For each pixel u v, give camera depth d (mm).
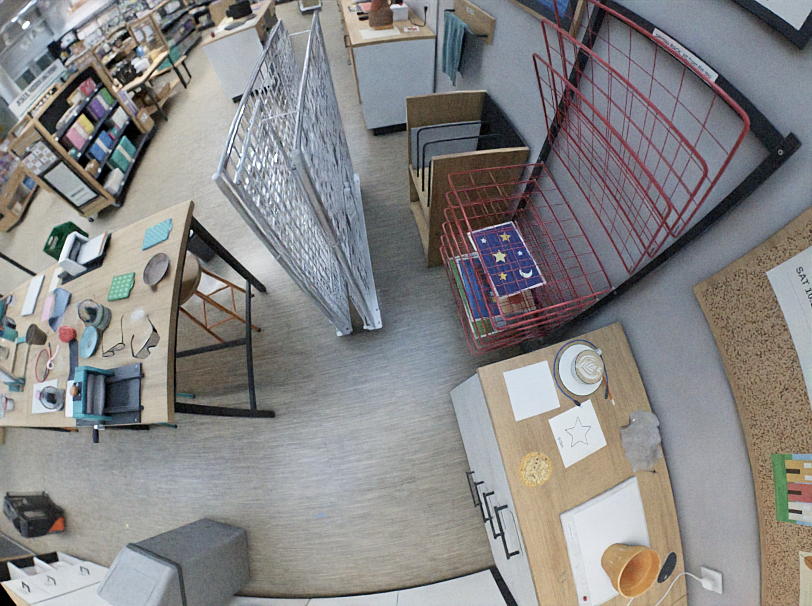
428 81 2091
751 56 229
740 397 400
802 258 248
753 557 265
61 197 1740
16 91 2222
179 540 875
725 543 365
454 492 1372
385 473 1417
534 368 777
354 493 1367
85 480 1176
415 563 1199
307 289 1022
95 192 1951
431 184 1213
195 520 1214
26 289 885
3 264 2081
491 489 907
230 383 1599
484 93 1325
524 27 850
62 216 2353
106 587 421
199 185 2321
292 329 1751
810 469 198
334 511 1319
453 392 1381
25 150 1117
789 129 220
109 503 1145
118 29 3408
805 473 206
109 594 403
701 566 417
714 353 490
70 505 1046
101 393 661
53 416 631
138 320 828
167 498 1247
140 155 2671
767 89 230
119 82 2230
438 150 1575
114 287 876
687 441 569
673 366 629
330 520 1295
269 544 1206
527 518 609
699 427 531
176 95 3315
